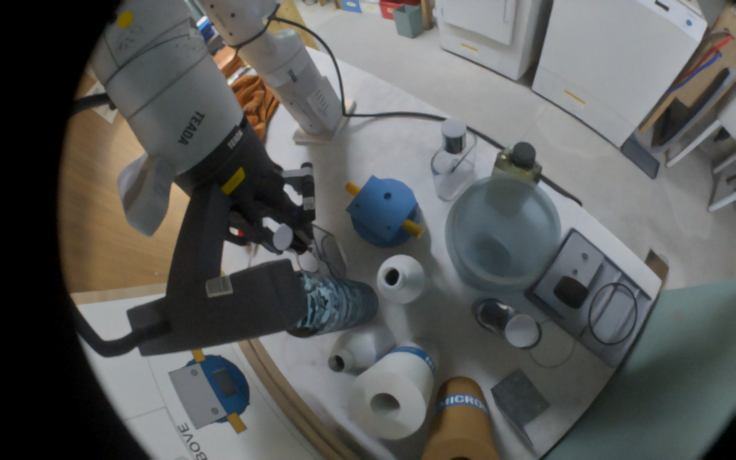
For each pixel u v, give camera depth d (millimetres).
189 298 73
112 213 188
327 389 293
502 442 237
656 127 1226
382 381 157
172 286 76
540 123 1331
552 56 1079
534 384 265
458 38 1451
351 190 354
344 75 522
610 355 255
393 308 329
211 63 92
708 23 502
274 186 175
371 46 1829
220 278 78
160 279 238
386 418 146
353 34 1971
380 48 1795
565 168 1212
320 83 365
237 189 137
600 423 204
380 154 421
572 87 1139
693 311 187
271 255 381
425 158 406
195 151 99
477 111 1412
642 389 187
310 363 310
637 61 718
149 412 57
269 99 498
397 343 311
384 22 1981
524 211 353
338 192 405
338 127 441
